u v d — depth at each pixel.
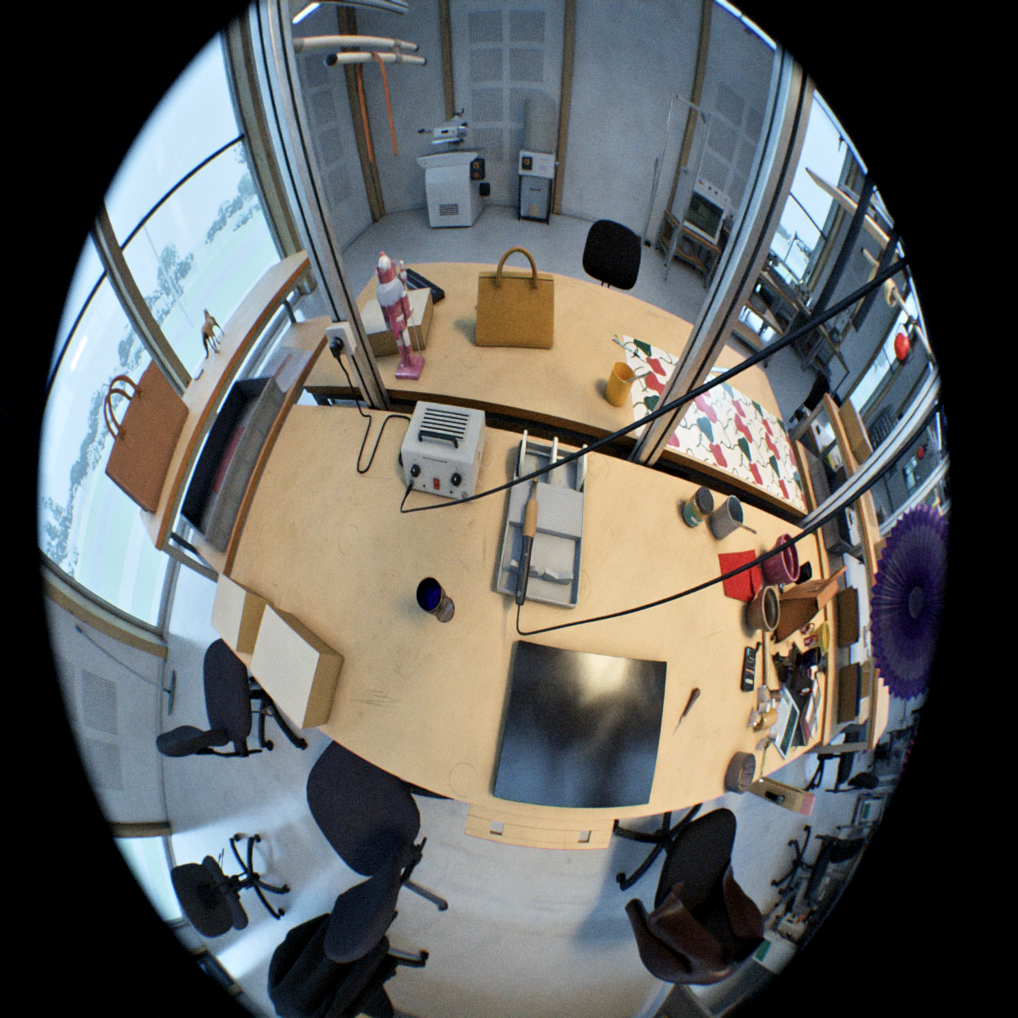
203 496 0.743
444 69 1.591
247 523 0.713
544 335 0.892
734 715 0.480
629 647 0.587
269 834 0.767
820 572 0.601
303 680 0.452
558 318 1.009
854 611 0.364
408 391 0.876
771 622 0.493
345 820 0.604
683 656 0.565
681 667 0.555
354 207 2.970
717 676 0.531
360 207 3.101
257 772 0.930
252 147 0.880
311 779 0.648
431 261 2.663
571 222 3.215
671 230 2.860
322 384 0.919
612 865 0.829
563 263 2.610
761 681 0.496
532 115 1.899
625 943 0.547
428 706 0.553
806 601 0.413
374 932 0.224
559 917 0.720
